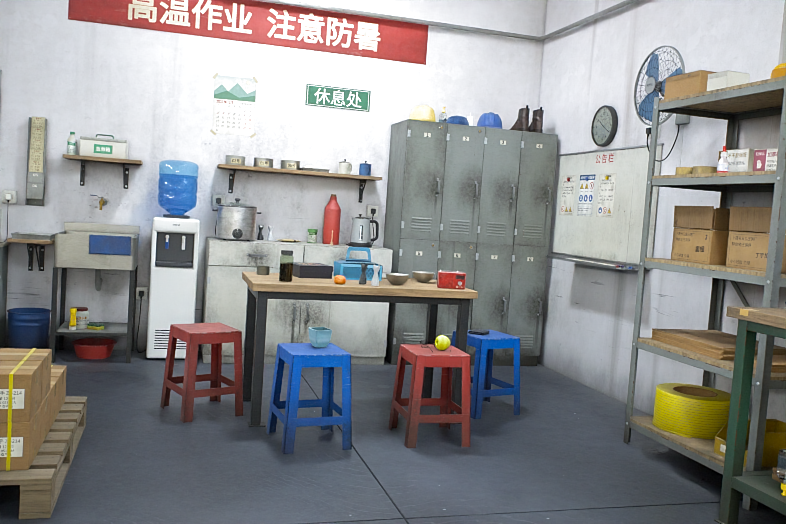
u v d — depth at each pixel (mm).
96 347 5008
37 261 5127
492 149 5580
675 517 2956
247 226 5213
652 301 4587
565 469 3442
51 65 5131
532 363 5842
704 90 3544
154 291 5092
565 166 5660
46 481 2555
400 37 5786
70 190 5228
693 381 4197
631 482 3327
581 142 5480
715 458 3300
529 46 6093
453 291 3987
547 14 6085
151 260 5075
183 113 5394
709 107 3809
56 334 4852
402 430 3882
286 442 3392
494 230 5637
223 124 5476
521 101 6113
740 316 2840
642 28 4821
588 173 5340
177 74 5362
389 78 5793
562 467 3467
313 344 3615
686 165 4342
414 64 5839
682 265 3560
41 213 5188
